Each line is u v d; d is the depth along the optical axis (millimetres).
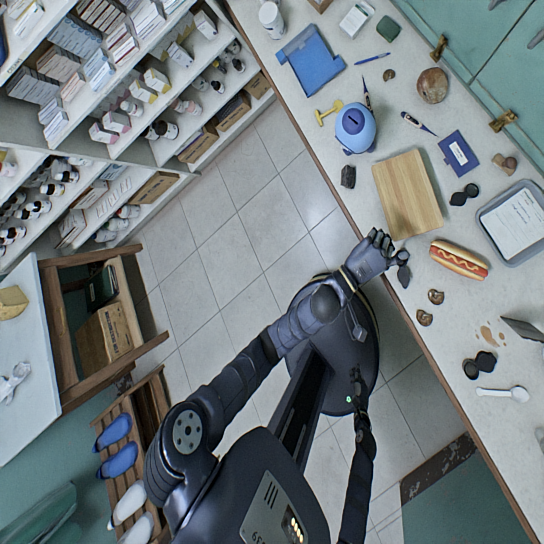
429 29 890
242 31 1207
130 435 1605
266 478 579
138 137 1727
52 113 1169
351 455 1525
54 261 1605
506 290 759
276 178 1976
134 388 1712
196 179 2177
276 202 1941
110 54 1158
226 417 628
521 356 723
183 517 483
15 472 1348
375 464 1485
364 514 784
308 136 1020
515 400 704
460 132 870
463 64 839
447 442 1413
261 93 1948
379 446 1495
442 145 865
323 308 639
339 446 1552
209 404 606
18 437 1289
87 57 1193
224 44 1350
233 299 1898
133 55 1113
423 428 1453
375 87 980
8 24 909
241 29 1211
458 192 820
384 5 1031
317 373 1305
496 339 745
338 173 960
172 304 2029
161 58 1431
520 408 704
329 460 1551
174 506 491
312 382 1231
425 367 1501
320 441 1582
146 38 1105
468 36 743
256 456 608
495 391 719
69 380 1372
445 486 1249
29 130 1129
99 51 1144
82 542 1410
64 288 1891
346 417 1566
